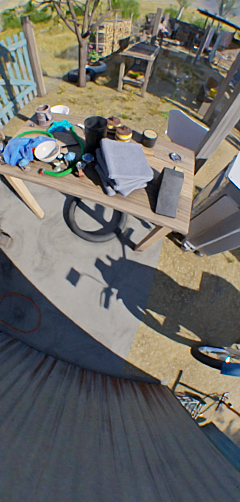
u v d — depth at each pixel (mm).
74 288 1309
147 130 787
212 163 1867
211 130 695
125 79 2049
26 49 1338
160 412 630
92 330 1202
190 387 1013
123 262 1400
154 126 2014
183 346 1168
